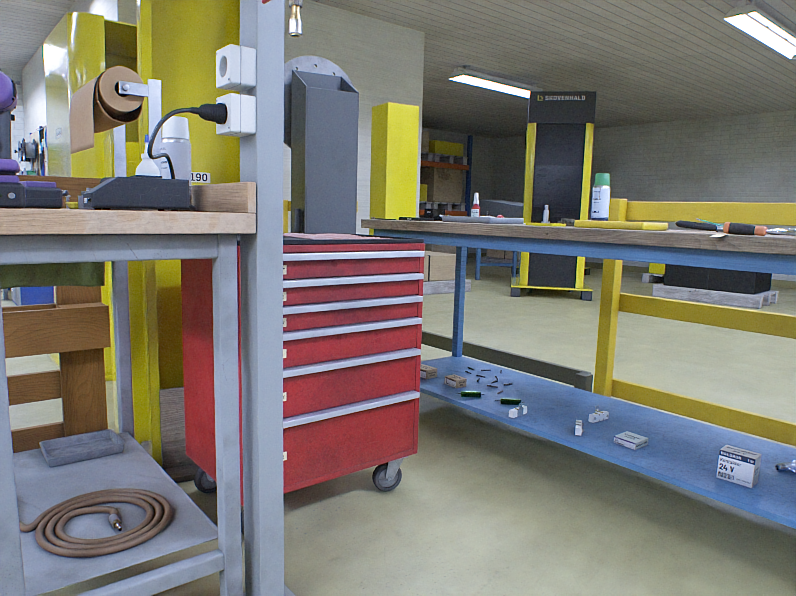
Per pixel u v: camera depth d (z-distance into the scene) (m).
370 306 1.751
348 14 5.009
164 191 1.085
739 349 4.295
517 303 6.327
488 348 3.223
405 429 1.904
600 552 1.613
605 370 2.609
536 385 2.595
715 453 1.865
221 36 2.049
